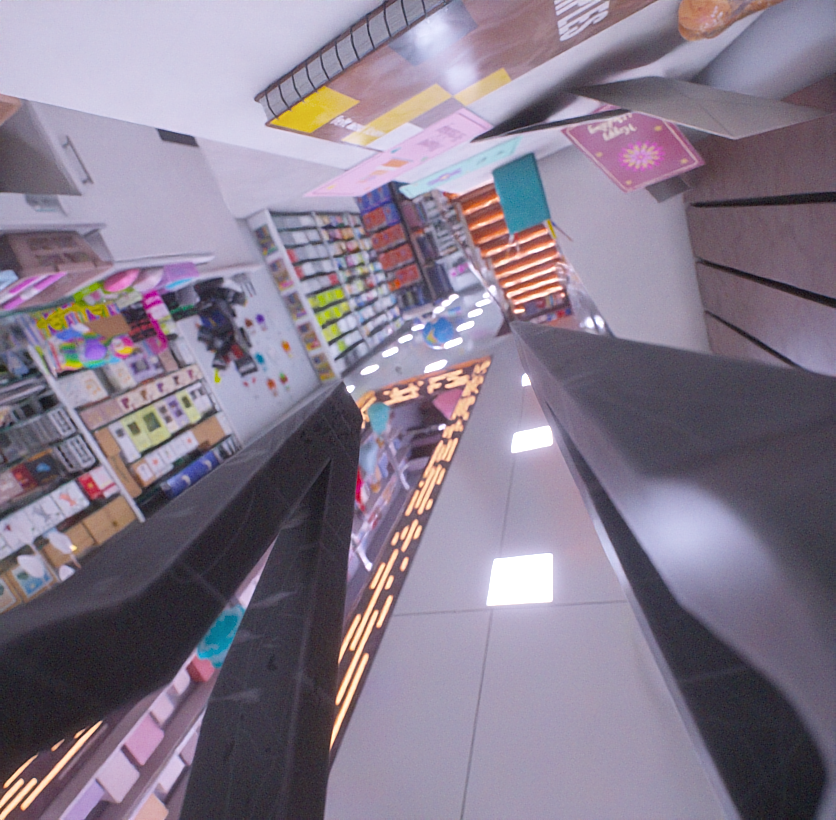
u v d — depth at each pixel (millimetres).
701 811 730
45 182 1635
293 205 5542
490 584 1377
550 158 846
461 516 1795
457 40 205
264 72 194
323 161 347
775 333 564
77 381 3008
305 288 5644
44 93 154
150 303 2117
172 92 182
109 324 1938
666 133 574
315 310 6499
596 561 1312
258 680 65
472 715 1020
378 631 1368
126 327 2007
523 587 1319
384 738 1046
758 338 623
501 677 1081
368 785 961
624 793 788
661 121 559
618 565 57
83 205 1532
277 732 59
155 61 160
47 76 147
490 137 478
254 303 5037
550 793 828
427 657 1216
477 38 210
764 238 525
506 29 213
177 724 3236
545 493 1728
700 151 653
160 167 1999
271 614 70
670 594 51
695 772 779
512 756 910
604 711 925
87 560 2947
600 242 878
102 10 130
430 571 1548
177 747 1920
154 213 1906
